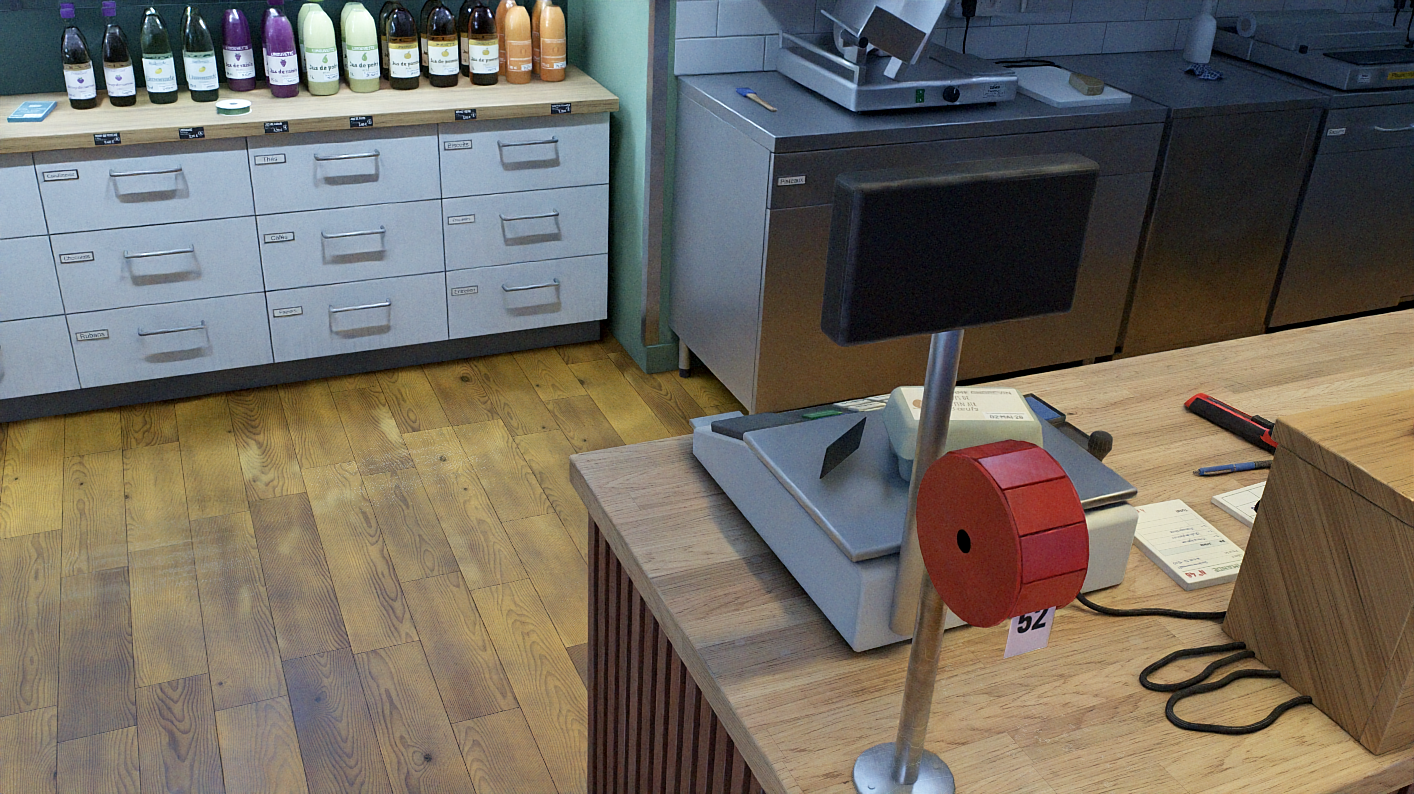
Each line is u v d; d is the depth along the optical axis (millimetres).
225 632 2625
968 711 1170
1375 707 1134
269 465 3220
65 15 3085
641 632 1458
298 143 3267
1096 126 3302
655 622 1405
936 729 1147
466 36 3603
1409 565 1079
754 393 3250
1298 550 1190
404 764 2318
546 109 3481
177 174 3178
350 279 3493
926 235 996
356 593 2766
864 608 1202
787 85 3367
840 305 1001
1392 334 2018
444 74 3524
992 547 854
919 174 983
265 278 3393
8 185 3028
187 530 2946
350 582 2801
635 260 3722
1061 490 852
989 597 867
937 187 979
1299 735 1162
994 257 1036
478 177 3511
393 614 2708
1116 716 1174
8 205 3048
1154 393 1783
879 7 2919
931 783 1076
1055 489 850
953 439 1271
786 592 1321
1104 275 3561
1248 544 1247
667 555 1370
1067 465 1352
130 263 3229
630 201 3685
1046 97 3331
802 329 3208
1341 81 3637
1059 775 1102
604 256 3786
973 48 3743
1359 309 4113
